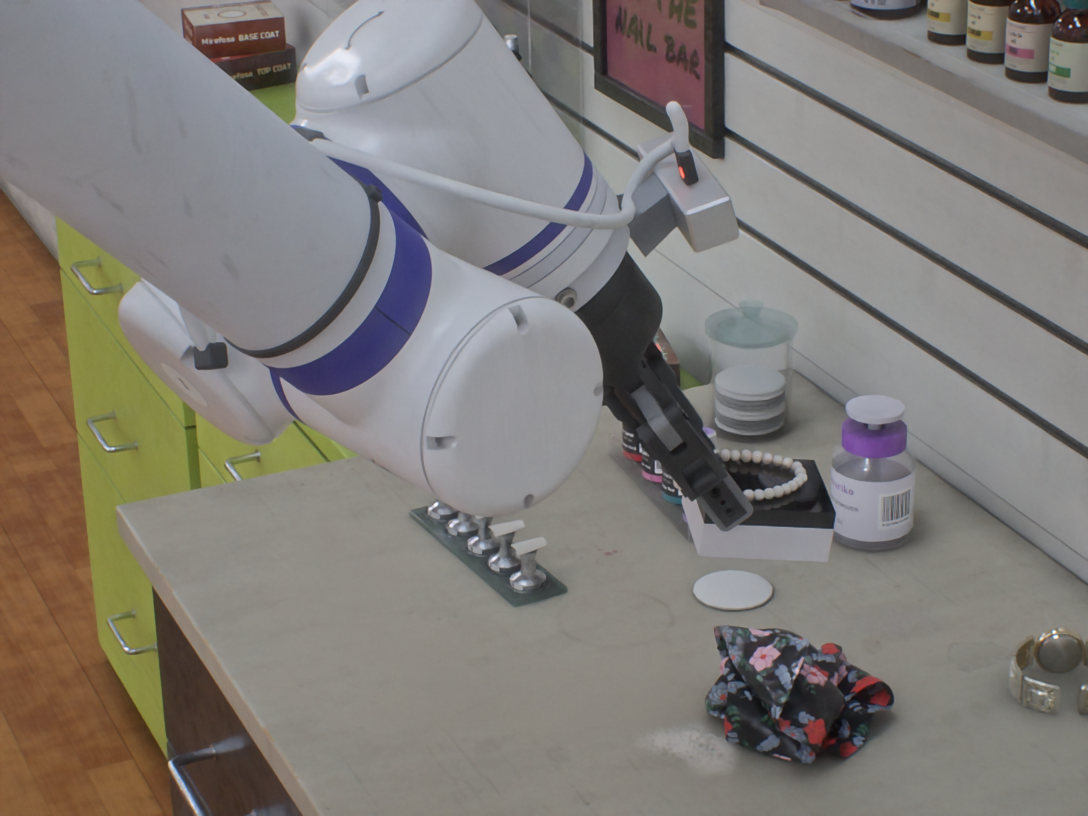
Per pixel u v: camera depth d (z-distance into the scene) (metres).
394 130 1.222
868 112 2.008
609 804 1.590
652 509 1.960
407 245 1.086
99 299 3.099
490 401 1.092
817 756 1.636
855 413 1.863
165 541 1.924
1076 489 1.835
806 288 2.157
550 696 1.709
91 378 3.227
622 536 1.919
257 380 1.186
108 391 3.149
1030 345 1.856
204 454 2.767
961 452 1.973
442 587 1.851
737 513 1.386
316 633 1.792
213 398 1.208
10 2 0.917
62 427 4.283
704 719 1.679
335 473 2.026
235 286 1.030
